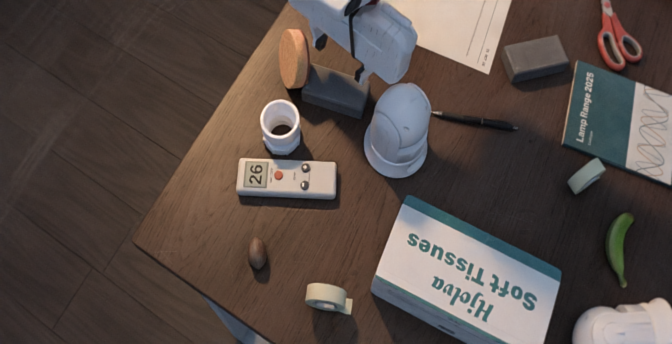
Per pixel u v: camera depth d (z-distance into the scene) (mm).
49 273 1549
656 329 680
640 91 900
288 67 869
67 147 1688
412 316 777
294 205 833
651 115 884
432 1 968
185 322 1506
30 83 1768
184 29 1842
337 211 830
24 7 1876
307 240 814
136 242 811
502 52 919
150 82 1770
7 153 1680
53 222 1602
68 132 1706
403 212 754
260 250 782
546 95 904
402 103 756
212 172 851
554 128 882
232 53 1809
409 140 772
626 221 805
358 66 919
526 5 968
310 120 884
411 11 960
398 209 832
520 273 725
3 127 1711
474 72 918
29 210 1615
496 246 738
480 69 919
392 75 756
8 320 1500
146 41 1825
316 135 874
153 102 1744
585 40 944
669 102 893
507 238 817
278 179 826
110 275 1549
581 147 862
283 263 802
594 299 785
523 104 897
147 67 1790
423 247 737
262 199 836
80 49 1814
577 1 973
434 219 751
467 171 855
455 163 859
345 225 823
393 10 712
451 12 960
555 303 783
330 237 816
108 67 1789
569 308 781
